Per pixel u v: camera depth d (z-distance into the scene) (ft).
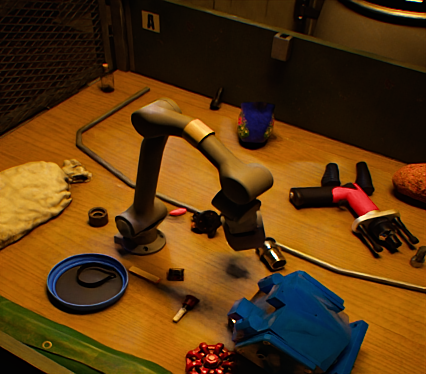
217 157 3.653
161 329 4.540
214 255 5.025
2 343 3.301
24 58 10.457
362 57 5.218
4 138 6.117
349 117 5.733
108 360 3.966
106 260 4.932
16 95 9.709
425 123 5.343
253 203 3.814
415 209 5.351
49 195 5.228
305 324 3.819
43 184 5.227
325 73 5.532
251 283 4.821
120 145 6.014
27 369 3.502
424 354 4.361
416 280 4.817
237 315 4.096
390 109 5.433
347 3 5.468
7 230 5.052
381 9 5.234
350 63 5.321
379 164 5.764
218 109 6.394
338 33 5.625
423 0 5.074
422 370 4.275
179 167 5.777
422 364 4.307
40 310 4.674
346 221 5.265
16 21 11.339
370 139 5.783
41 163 5.341
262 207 5.397
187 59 6.312
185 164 5.806
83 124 6.254
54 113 6.389
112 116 6.339
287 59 5.590
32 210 5.156
